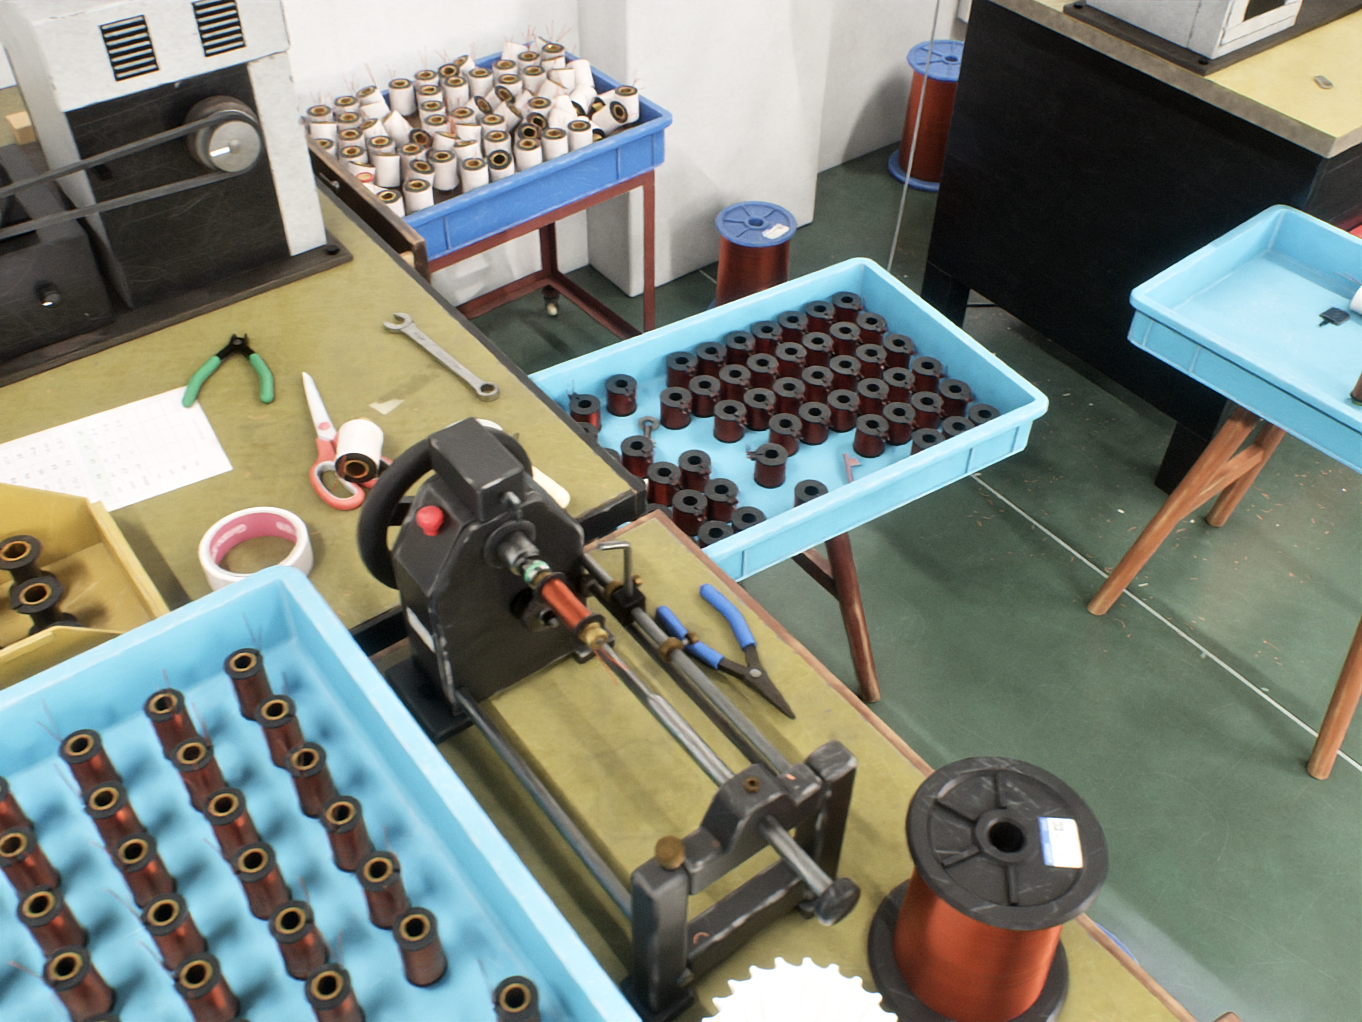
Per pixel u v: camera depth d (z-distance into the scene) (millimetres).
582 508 1223
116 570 1150
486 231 2005
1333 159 1852
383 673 1092
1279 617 2126
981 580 2174
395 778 918
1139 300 1723
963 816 818
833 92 2986
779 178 2800
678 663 952
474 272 2640
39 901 788
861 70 3001
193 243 1410
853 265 1770
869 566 2193
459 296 2652
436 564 949
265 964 819
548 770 1026
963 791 834
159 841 880
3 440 1278
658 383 1688
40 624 1057
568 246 2757
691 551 1202
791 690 1086
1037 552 2223
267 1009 799
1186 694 2010
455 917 844
